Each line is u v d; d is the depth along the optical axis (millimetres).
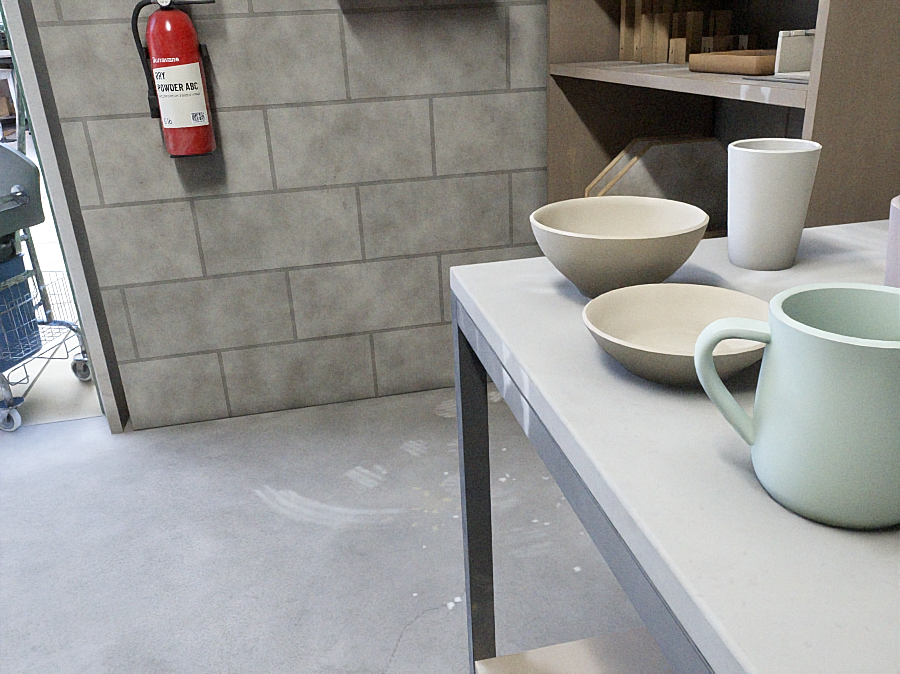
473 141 1902
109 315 1866
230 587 1407
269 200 1847
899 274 477
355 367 2059
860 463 339
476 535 889
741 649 296
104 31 1641
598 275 631
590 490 439
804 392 345
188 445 1908
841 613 311
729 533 362
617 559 409
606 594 1344
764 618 310
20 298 2139
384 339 2047
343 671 1209
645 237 598
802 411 348
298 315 1970
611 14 1811
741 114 1855
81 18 1623
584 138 1910
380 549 1490
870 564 337
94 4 1619
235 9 1680
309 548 1503
